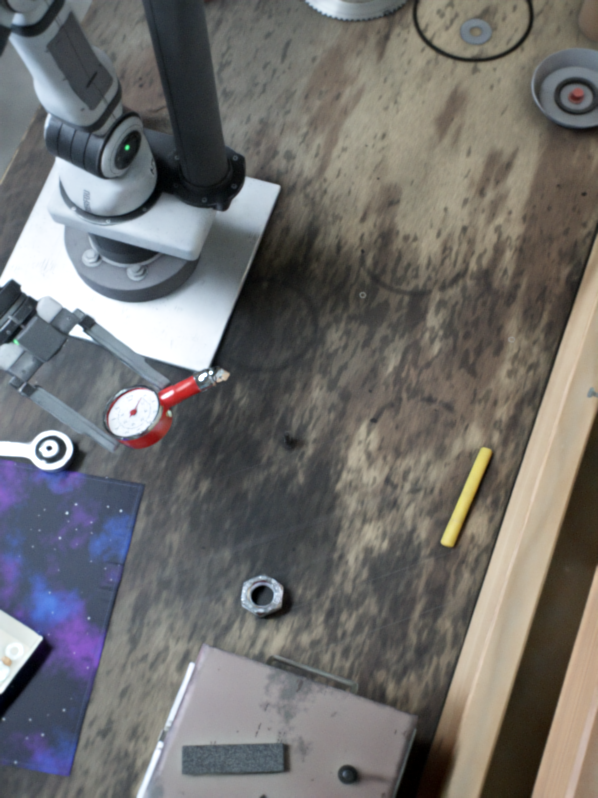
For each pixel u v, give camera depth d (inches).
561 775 23.91
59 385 54.58
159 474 53.12
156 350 54.56
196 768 38.30
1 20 34.09
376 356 54.99
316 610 51.04
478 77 60.05
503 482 52.92
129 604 51.17
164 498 52.75
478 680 42.79
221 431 53.79
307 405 54.19
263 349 55.13
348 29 61.06
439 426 53.82
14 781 48.80
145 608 51.11
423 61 60.39
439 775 43.04
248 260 56.09
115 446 41.15
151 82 60.05
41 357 38.79
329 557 51.82
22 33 36.03
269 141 58.87
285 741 38.98
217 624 50.87
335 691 39.50
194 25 37.71
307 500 52.68
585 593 52.04
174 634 50.73
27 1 33.90
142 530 52.26
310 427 53.83
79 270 54.02
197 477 53.07
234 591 51.34
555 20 61.15
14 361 39.26
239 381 54.60
